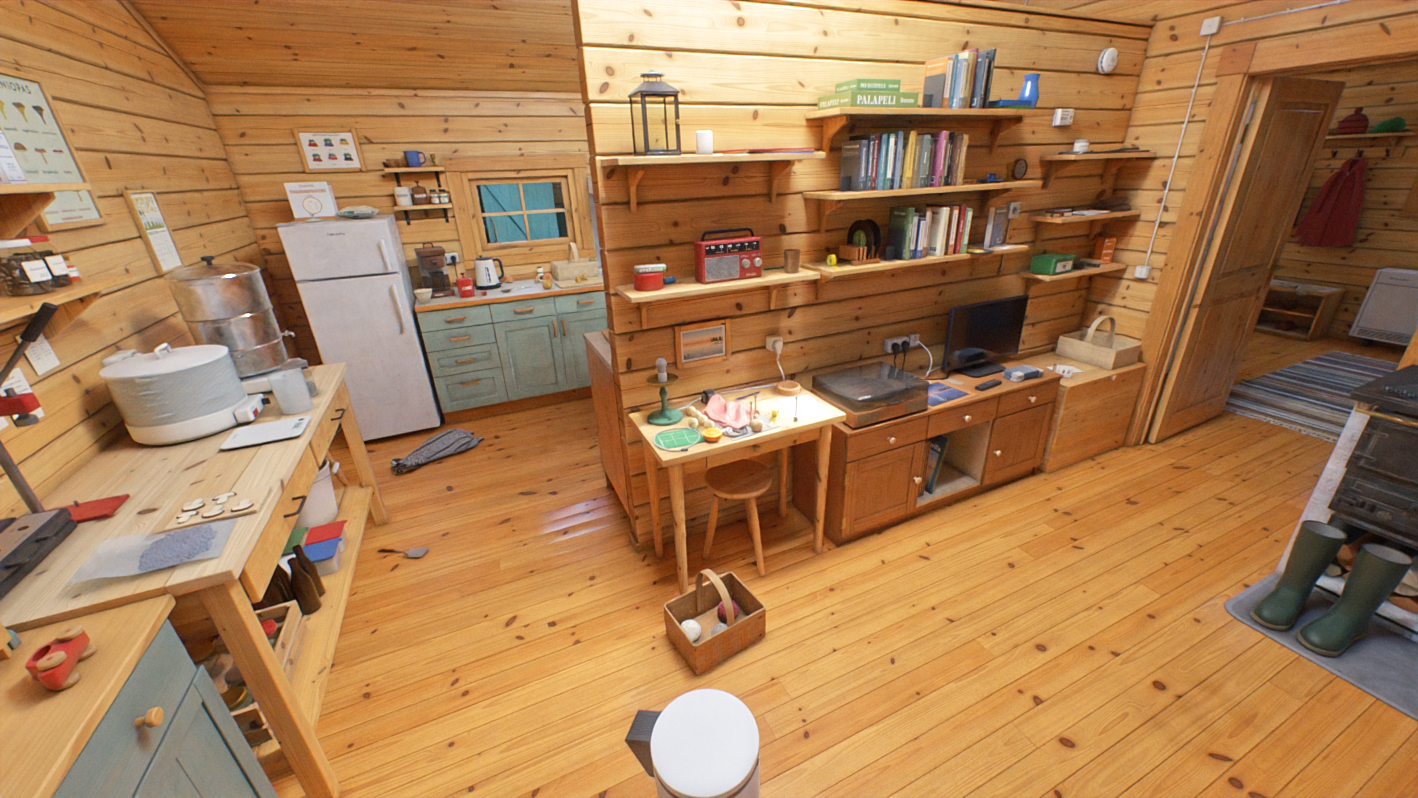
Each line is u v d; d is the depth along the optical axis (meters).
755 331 2.407
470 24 3.071
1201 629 2.030
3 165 1.451
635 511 2.467
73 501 1.432
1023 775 1.572
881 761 1.621
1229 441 3.326
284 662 1.649
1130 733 1.681
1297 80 2.639
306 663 1.729
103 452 1.755
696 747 1.244
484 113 3.770
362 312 3.348
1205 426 3.517
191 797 1.112
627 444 2.334
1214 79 2.625
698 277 2.060
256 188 3.394
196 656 1.637
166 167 2.549
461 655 2.028
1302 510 2.673
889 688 1.845
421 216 3.821
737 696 1.837
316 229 3.109
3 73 1.659
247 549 1.291
